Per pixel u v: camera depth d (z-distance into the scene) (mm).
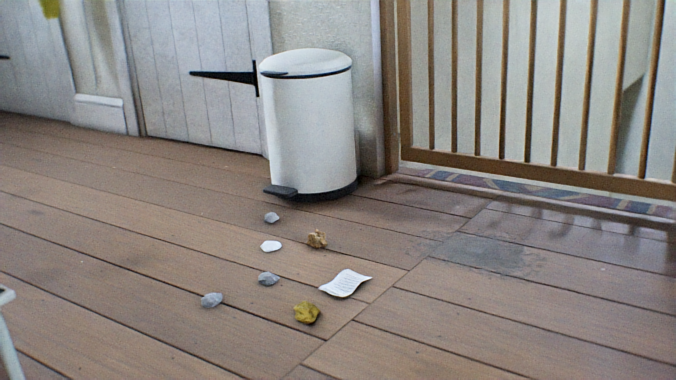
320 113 1669
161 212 1751
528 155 1667
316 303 1256
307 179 1729
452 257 1399
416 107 2080
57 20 2556
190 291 1334
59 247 1577
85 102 2626
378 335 1141
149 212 1756
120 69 2425
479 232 1511
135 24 2316
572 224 1523
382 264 1391
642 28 4673
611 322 1135
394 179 1882
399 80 1812
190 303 1285
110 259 1496
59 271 1454
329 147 1709
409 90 1807
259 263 1431
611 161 1548
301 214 1679
